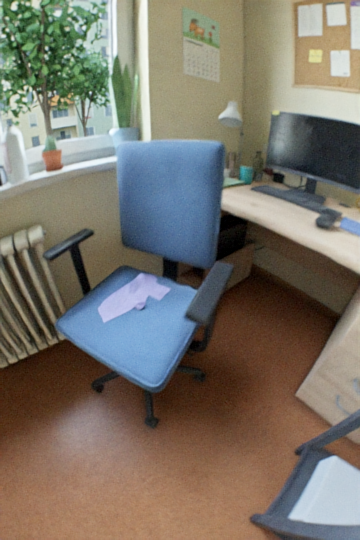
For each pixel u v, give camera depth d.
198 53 0.835
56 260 0.949
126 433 0.741
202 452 0.672
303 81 0.803
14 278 0.838
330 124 0.685
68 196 0.855
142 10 0.585
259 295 1.447
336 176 0.763
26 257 0.677
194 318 0.427
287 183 1.207
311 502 0.316
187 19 0.685
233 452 0.659
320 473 0.401
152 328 0.653
